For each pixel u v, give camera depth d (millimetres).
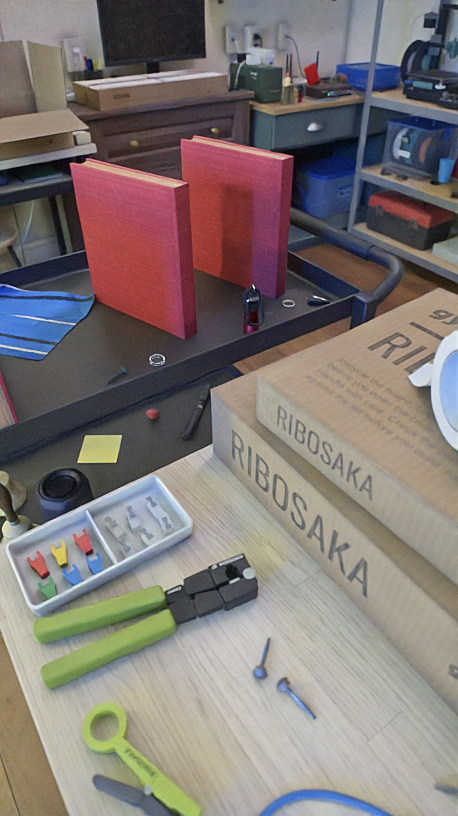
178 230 624
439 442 416
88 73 2118
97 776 358
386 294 752
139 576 498
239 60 2395
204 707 407
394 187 2466
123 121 2017
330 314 742
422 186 2398
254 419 524
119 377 660
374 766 374
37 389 643
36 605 469
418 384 468
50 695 414
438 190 2350
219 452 607
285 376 485
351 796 356
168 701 411
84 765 376
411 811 351
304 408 450
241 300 810
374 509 424
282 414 479
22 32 2037
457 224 2756
